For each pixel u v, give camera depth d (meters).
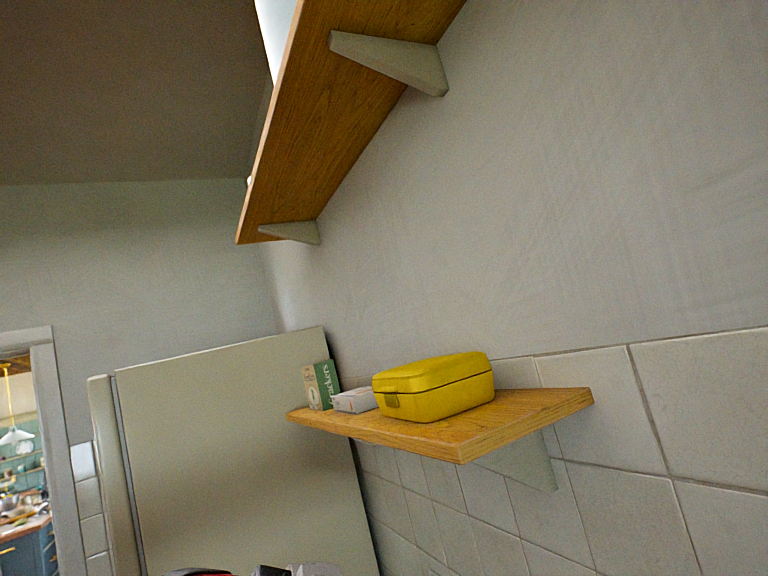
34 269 1.832
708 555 0.434
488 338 0.695
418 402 0.565
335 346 1.407
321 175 1.054
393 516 1.187
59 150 1.716
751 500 0.391
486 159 0.631
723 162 0.370
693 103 0.383
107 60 1.346
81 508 1.719
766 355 0.363
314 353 1.359
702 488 0.428
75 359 1.825
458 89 0.660
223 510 1.147
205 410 1.183
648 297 0.449
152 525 1.071
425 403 0.561
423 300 0.858
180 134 1.818
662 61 0.400
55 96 1.436
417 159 0.793
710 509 0.425
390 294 0.985
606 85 0.451
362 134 0.908
